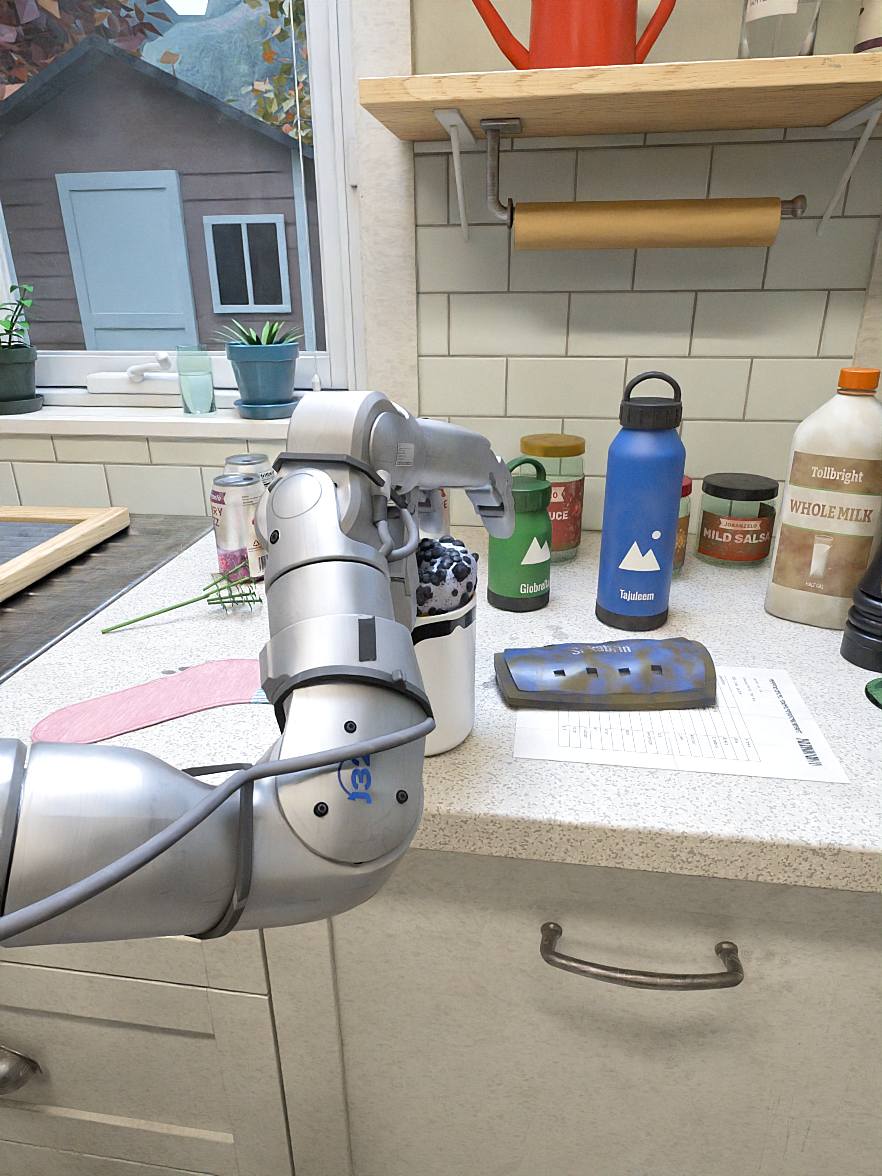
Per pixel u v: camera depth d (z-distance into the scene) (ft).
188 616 2.636
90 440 3.681
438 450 1.421
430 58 2.892
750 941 1.825
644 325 3.114
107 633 2.514
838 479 2.318
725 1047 1.970
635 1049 2.021
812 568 2.445
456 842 1.688
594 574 2.973
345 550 1.108
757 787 1.722
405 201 3.040
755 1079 1.998
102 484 3.762
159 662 2.318
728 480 3.001
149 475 3.705
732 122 2.680
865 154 2.780
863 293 2.952
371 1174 2.409
